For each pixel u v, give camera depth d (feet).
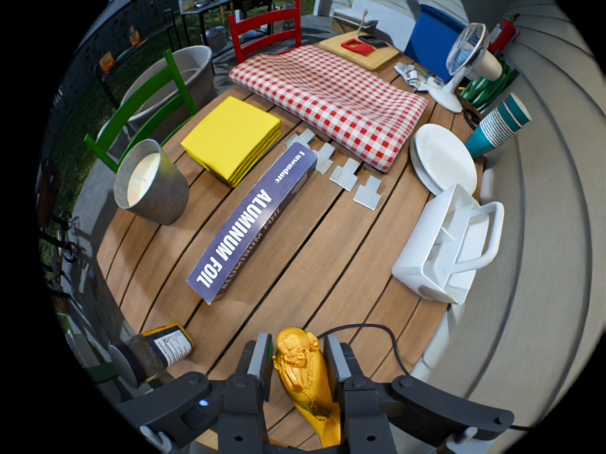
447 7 4.153
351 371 0.209
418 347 0.982
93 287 1.576
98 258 0.625
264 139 1.164
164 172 0.726
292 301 0.975
